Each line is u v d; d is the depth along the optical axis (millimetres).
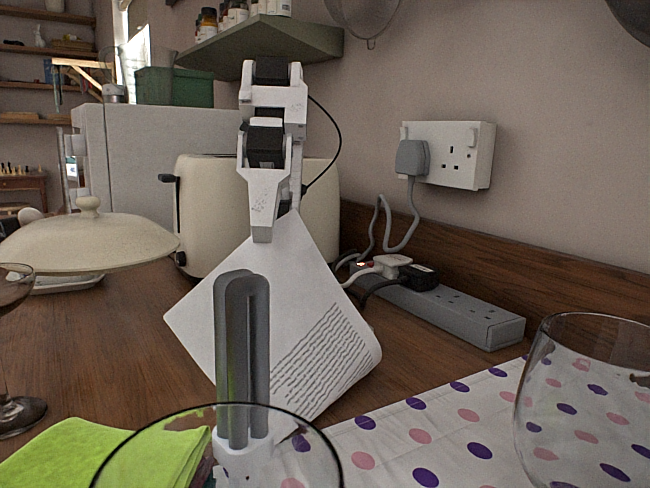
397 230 723
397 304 624
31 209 1007
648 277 421
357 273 628
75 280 637
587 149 473
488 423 371
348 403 395
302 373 361
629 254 448
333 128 883
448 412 385
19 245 431
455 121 579
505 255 553
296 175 516
